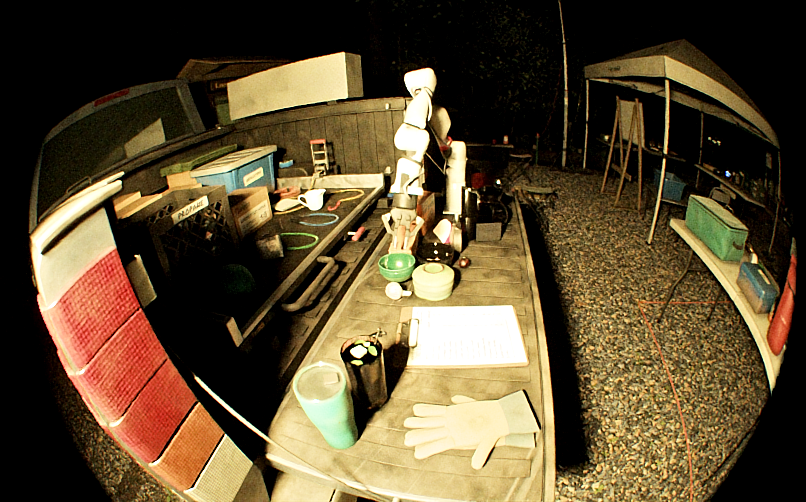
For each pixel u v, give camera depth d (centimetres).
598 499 87.5
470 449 51.8
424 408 58.7
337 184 170.6
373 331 83.2
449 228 126.7
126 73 618.4
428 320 85.1
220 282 74.9
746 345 125.7
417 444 51.6
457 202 149.4
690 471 73.3
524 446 49.6
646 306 197.1
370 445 53.5
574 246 288.1
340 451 52.1
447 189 148.9
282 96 174.0
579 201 400.3
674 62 177.9
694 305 186.3
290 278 88.9
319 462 49.9
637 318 187.6
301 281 94.0
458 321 83.9
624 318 190.6
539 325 81.0
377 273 108.9
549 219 347.0
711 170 350.6
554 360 168.9
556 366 164.5
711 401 105.3
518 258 112.1
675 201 268.1
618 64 297.8
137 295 26.9
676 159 405.5
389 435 55.9
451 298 94.7
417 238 124.0
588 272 245.5
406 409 61.4
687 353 147.1
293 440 54.1
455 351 74.3
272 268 97.0
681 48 210.7
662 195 278.9
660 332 171.2
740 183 282.2
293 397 64.2
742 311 77.5
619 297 213.2
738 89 171.6
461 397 61.8
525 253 116.9
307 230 121.9
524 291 95.0
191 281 82.4
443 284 90.7
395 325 85.5
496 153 549.2
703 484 57.3
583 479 99.7
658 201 257.9
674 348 155.3
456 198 148.4
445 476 47.1
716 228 111.4
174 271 76.0
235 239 98.0
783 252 217.7
